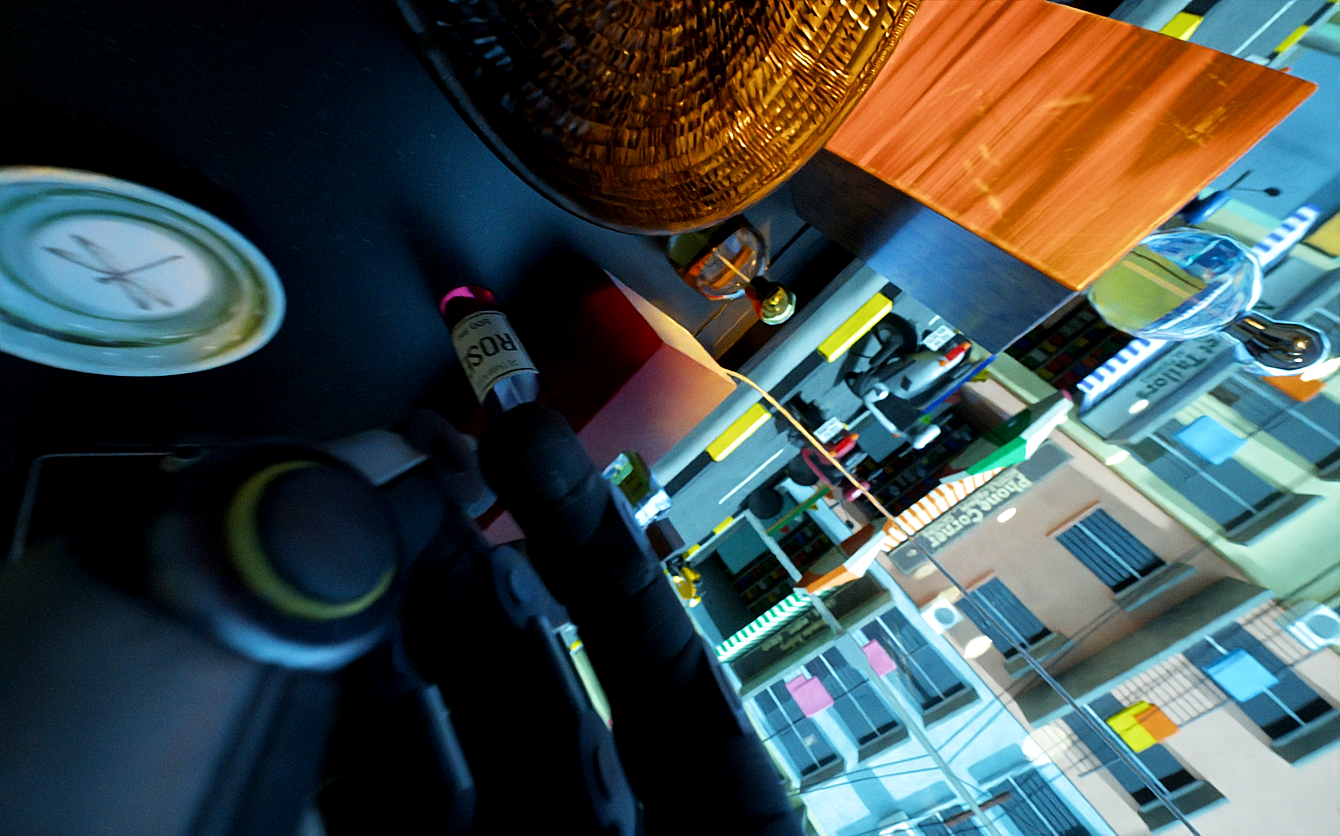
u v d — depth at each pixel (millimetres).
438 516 69
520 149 171
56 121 113
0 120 106
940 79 235
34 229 121
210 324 172
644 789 63
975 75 225
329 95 149
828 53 230
